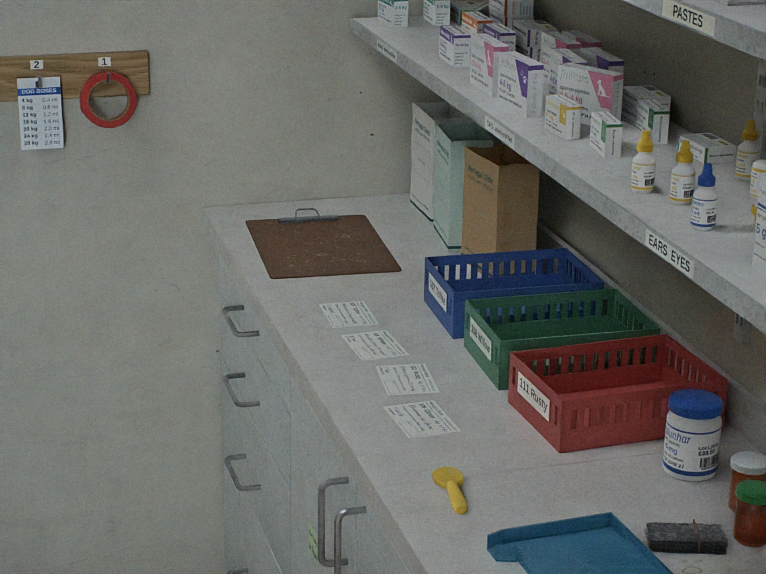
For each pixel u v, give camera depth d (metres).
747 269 1.691
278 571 2.784
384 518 1.963
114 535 3.259
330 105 3.085
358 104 3.100
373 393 2.266
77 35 2.907
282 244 2.865
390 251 2.847
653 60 2.349
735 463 1.925
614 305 2.471
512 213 2.680
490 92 2.407
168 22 2.945
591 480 2.024
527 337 2.454
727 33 1.606
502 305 2.426
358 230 2.947
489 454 2.089
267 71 3.028
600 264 2.596
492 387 2.292
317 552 2.466
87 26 2.906
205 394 3.212
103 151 2.991
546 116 2.226
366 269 2.747
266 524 2.855
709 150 2.066
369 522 2.148
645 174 1.933
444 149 2.839
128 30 2.929
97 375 3.134
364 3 3.037
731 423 2.176
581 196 1.997
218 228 2.955
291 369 2.411
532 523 1.916
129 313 3.110
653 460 2.080
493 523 1.915
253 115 3.048
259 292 2.642
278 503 2.735
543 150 2.124
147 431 3.203
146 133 3.002
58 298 3.061
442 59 2.649
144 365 3.155
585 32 2.578
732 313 2.180
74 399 3.138
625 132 2.219
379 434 2.141
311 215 3.038
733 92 2.127
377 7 3.046
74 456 3.177
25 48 2.889
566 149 2.131
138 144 3.005
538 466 2.059
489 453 2.092
